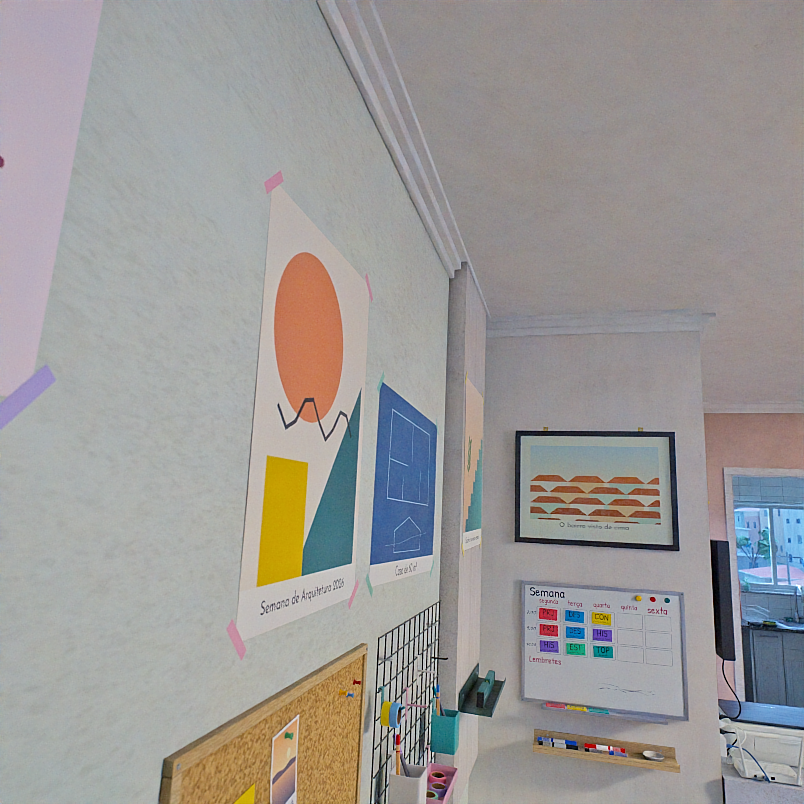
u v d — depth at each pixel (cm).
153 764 57.2
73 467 48.2
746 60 113.3
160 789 58.1
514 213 173.7
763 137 135.1
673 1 101.3
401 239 145.0
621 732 225.6
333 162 102.7
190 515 63.1
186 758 60.1
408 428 149.7
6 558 42.4
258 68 77.8
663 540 233.5
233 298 71.5
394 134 132.9
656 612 229.5
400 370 143.3
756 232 178.2
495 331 266.6
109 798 51.7
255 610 75.9
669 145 139.5
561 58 114.9
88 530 49.6
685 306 240.2
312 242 93.8
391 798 120.9
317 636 94.8
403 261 146.6
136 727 55.0
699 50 111.4
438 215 168.1
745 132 133.7
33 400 44.5
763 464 404.0
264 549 78.2
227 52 70.6
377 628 124.7
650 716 223.2
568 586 239.1
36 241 44.8
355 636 111.8
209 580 66.4
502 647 242.2
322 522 96.9
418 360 160.8
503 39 111.0
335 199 103.5
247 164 74.9
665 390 245.0
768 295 225.1
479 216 176.3
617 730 226.1
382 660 124.3
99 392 50.9
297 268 88.6
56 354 46.6
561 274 214.8
